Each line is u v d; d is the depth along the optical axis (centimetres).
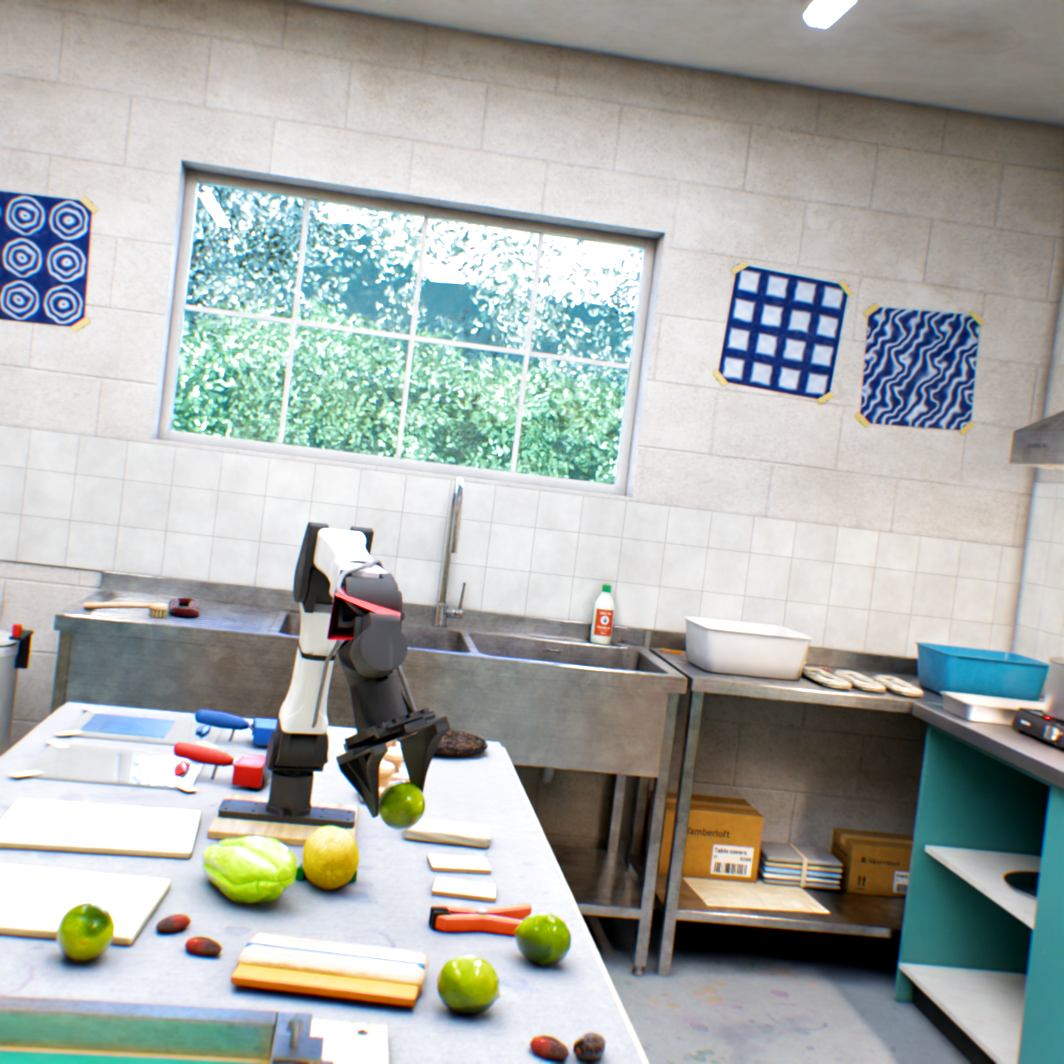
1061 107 445.2
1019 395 467.7
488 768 252.5
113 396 430.2
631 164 447.5
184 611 392.6
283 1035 117.8
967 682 417.5
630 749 390.9
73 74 424.6
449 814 216.5
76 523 429.8
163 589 433.2
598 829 456.0
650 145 448.0
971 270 463.6
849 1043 366.3
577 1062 131.4
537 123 443.1
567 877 416.9
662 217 449.6
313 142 434.5
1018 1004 379.9
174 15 427.6
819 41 408.3
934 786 400.5
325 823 196.9
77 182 426.1
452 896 175.4
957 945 403.5
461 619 445.5
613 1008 145.7
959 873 377.7
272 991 139.4
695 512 454.7
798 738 463.3
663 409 452.5
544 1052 130.8
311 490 438.5
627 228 450.8
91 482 429.9
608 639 445.5
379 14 433.1
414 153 438.6
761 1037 362.6
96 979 137.5
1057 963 315.3
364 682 160.3
